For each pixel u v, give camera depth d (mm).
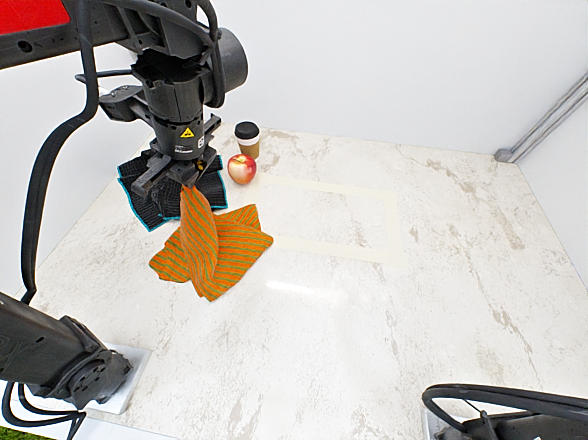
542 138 625
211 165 638
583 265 497
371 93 634
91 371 283
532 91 568
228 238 507
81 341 275
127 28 167
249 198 605
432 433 342
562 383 393
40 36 138
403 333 431
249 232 512
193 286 464
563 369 404
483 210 598
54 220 506
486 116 632
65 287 467
